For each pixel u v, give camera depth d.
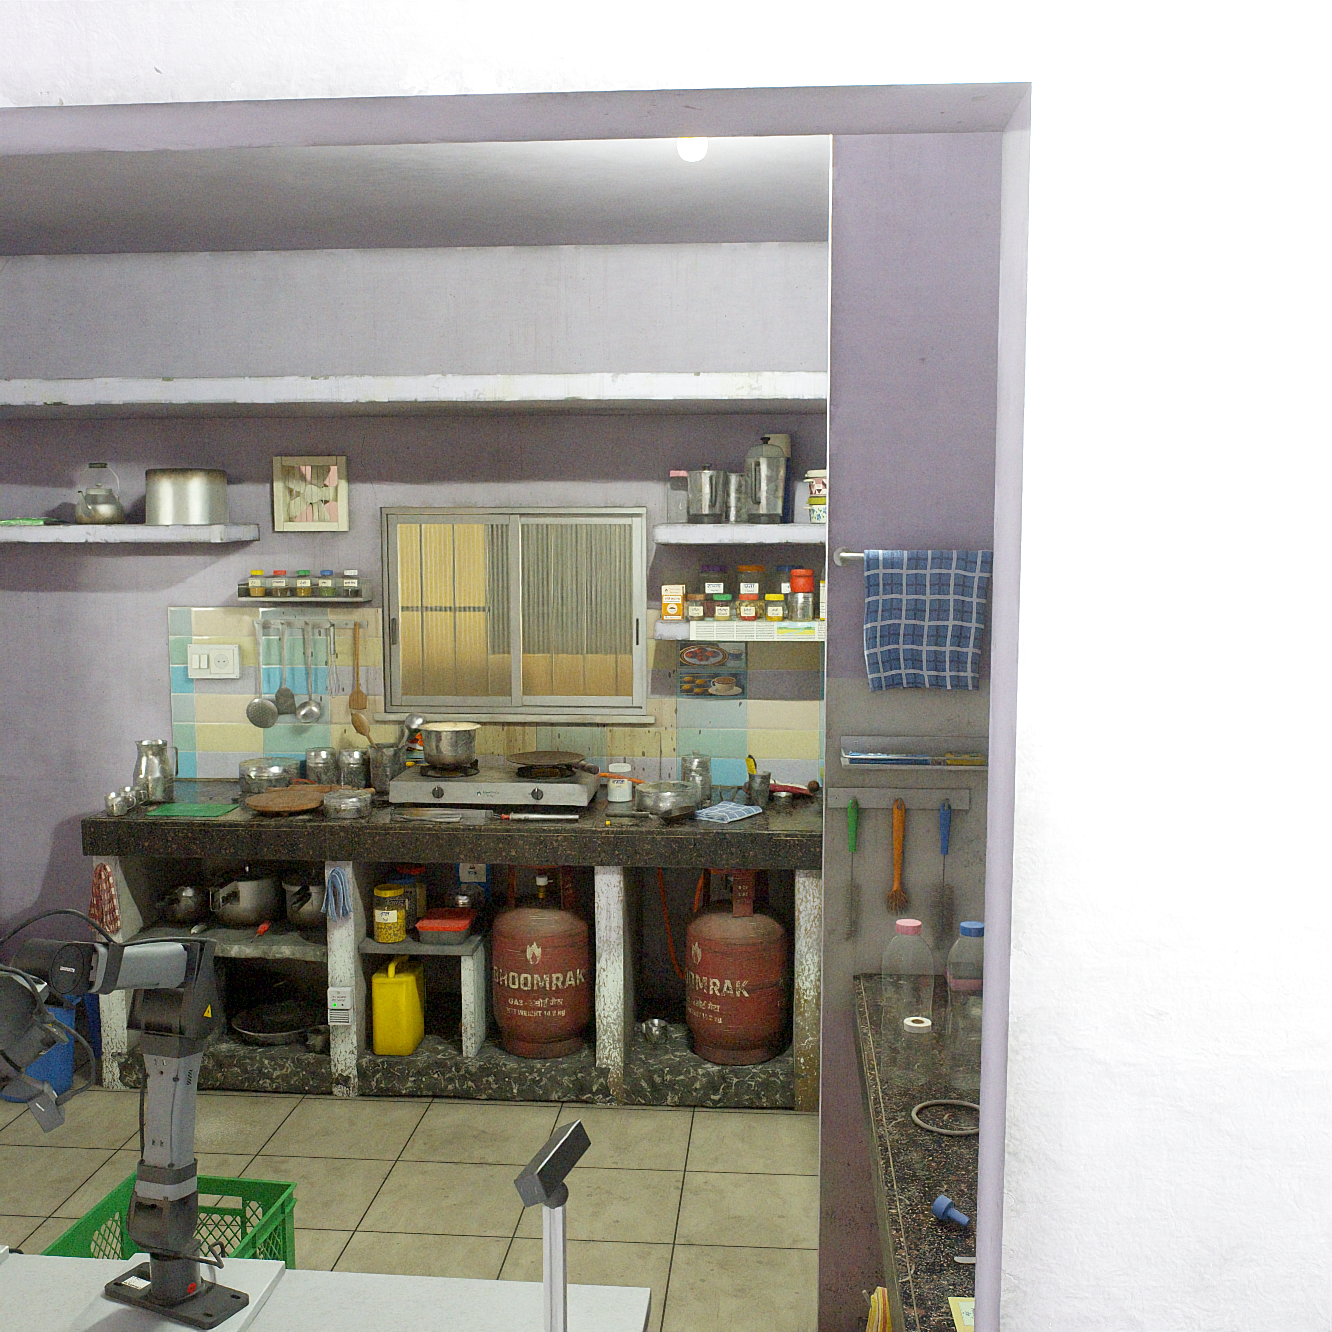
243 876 4.691
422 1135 4.201
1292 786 0.908
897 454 2.839
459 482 4.886
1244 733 0.907
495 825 4.340
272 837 4.384
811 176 3.786
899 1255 1.841
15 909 5.181
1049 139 0.877
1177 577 0.900
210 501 4.714
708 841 4.278
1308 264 0.874
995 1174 0.988
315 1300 1.900
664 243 4.738
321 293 4.853
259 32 0.908
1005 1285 0.958
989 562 2.782
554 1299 1.403
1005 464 0.972
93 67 0.919
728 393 4.144
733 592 4.853
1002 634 0.980
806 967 4.320
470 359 4.838
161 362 4.922
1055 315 0.888
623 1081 4.404
